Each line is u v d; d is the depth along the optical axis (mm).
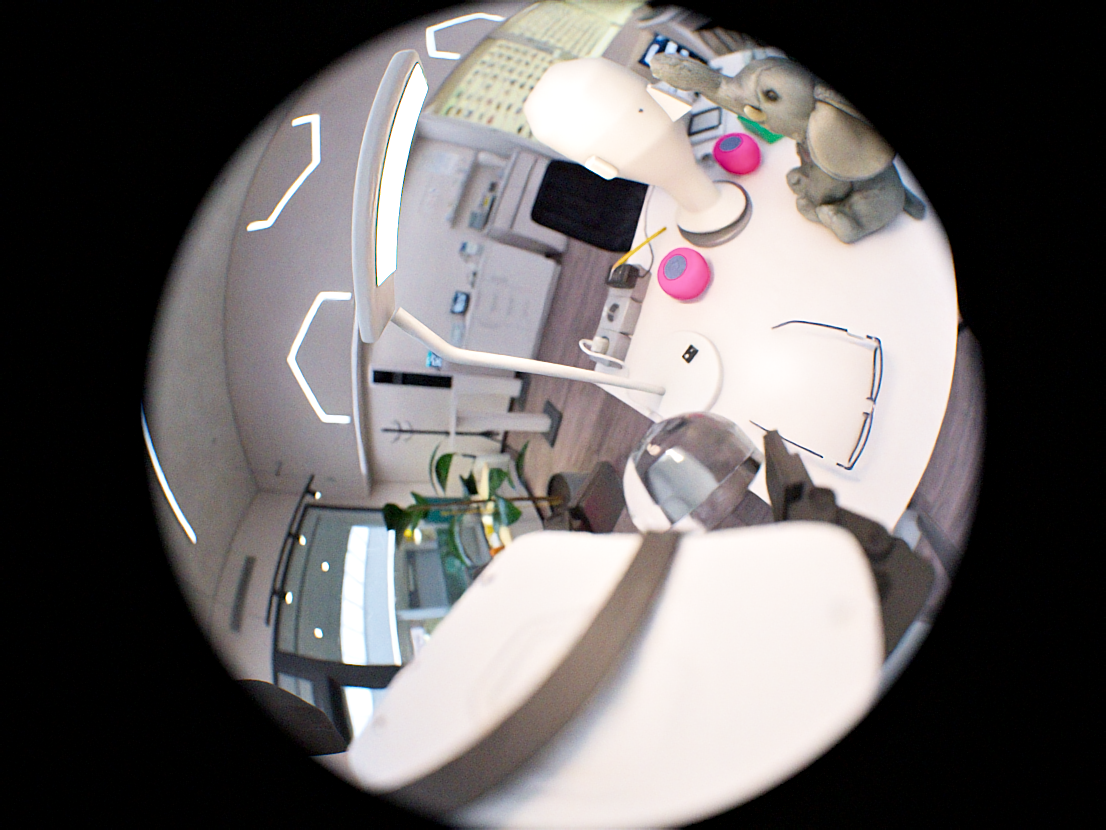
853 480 133
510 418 2053
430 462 1035
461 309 2291
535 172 1686
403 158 81
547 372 254
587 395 1845
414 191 1554
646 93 85
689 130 236
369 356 2167
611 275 402
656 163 173
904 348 73
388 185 81
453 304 2249
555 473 1394
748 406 260
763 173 170
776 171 150
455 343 2327
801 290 183
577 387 1970
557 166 736
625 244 836
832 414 163
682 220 299
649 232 402
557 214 845
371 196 72
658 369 373
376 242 98
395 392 2497
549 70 72
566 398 2113
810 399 188
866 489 116
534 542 68
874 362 111
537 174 1705
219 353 693
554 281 2428
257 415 1308
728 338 284
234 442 1057
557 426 2180
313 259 1163
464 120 1084
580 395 1927
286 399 1512
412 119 58
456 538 905
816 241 145
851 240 94
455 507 2637
